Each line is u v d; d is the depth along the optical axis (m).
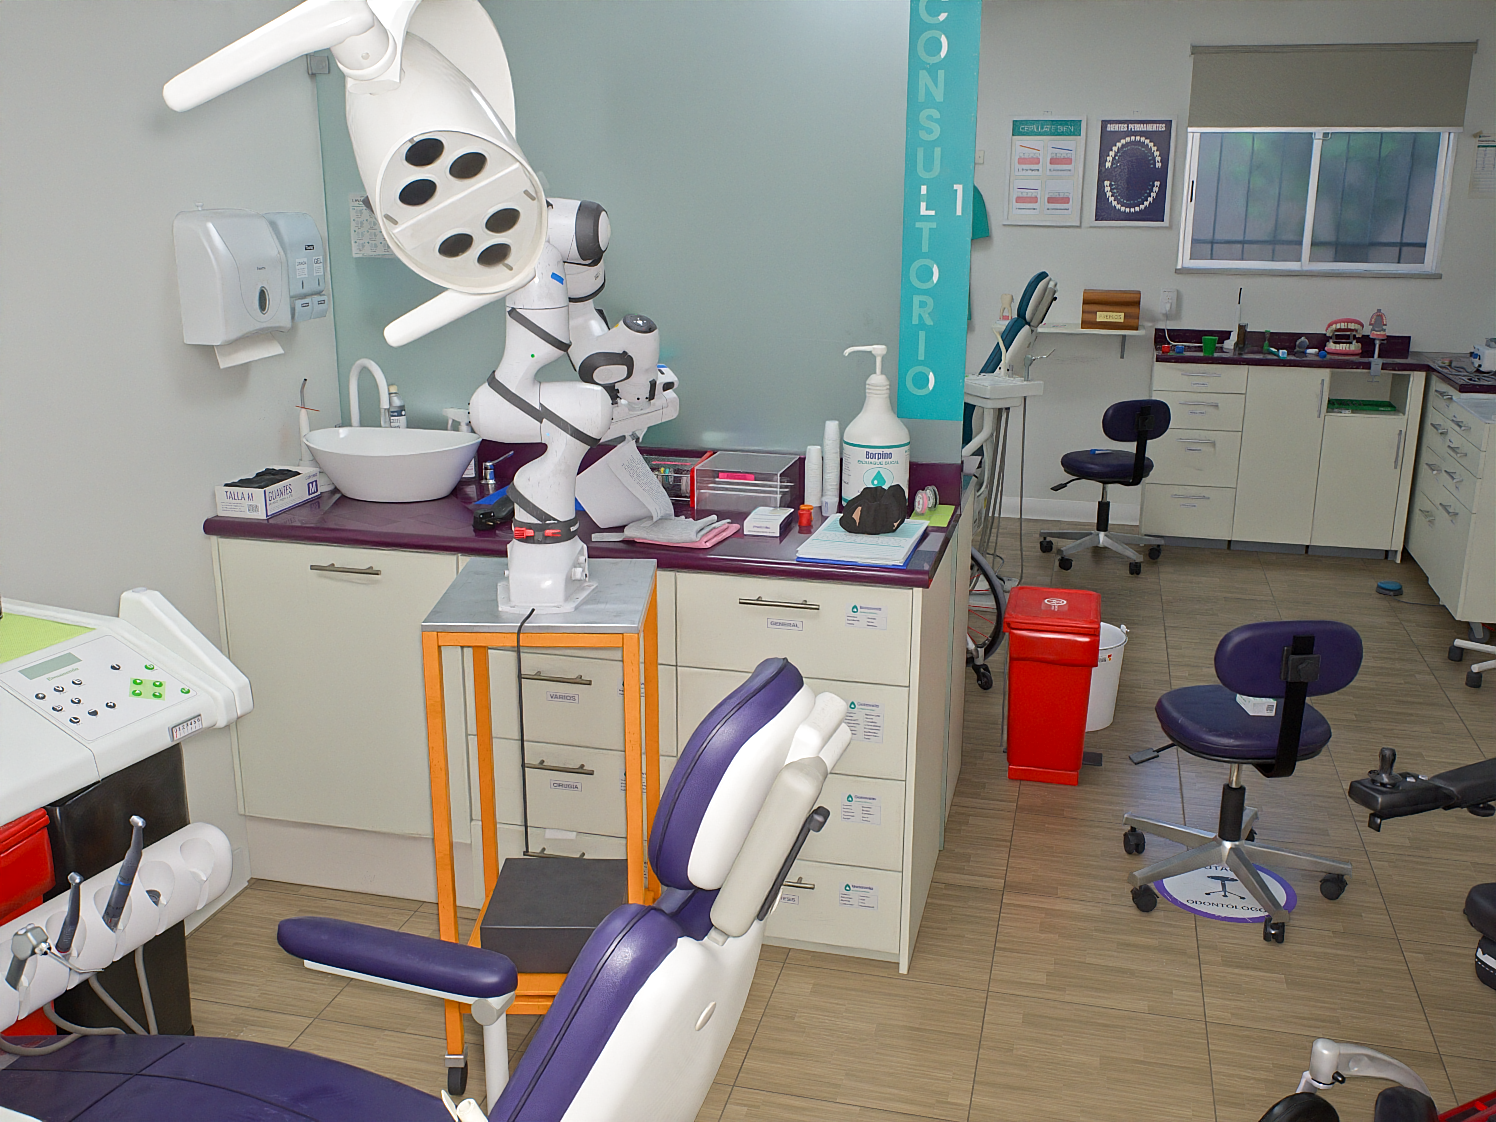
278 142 3.408
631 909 1.118
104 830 2.488
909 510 3.334
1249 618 5.555
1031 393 5.090
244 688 1.801
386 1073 2.761
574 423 2.507
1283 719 3.110
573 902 2.767
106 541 2.911
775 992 3.037
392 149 1.051
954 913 3.360
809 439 3.459
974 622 5.491
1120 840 3.726
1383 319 6.110
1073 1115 2.648
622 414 2.968
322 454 3.349
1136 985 3.068
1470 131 6.198
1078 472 6.140
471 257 1.223
